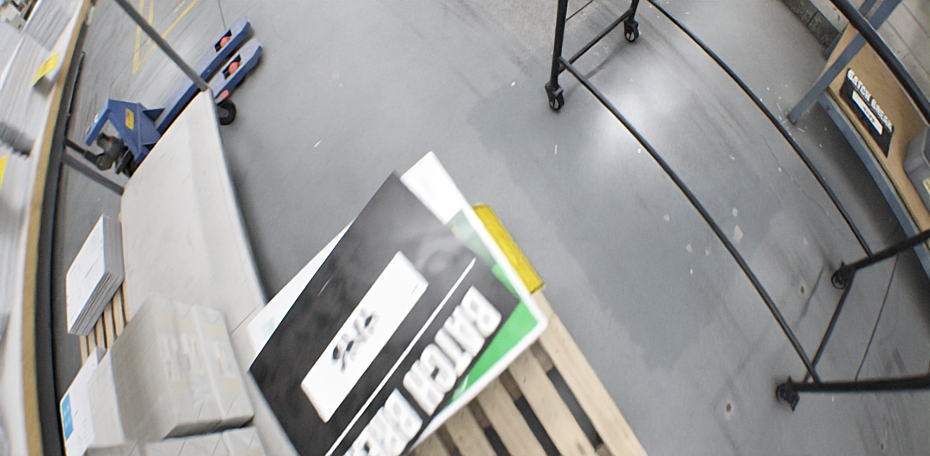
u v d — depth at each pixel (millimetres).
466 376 472
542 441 894
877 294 759
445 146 1197
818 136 966
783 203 935
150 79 1808
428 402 469
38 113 364
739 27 1160
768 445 749
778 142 995
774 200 945
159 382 597
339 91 1360
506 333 480
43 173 329
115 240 1179
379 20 1448
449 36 1345
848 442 666
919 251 606
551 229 1057
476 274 509
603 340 941
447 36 1347
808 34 1098
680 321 912
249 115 1435
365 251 548
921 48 594
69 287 1083
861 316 761
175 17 1996
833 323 685
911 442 567
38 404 219
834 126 961
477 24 1342
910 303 701
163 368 607
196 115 1239
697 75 1124
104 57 2268
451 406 464
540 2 1330
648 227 1006
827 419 712
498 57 1274
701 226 975
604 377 913
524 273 679
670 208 1009
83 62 2485
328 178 1244
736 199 974
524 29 1297
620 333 938
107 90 2002
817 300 823
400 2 1462
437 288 513
